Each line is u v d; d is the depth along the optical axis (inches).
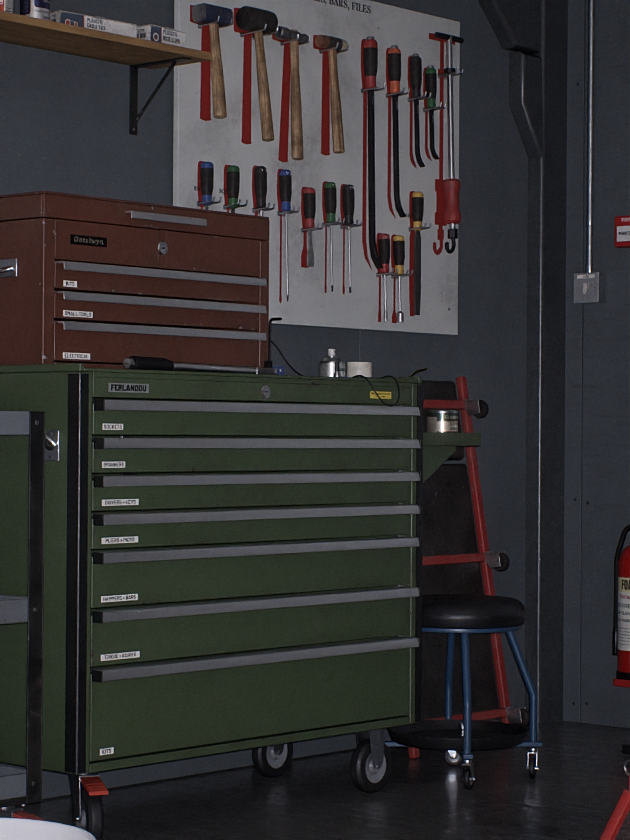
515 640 203.39
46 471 166.51
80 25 185.50
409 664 194.14
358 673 188.73
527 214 242.82
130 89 196.57
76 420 164.02
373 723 190.15
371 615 190.04
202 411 172.45
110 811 183.97
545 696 242.23
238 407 175.67
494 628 198.21
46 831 99.09
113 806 186.43
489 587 228.36
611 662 240.43
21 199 169.83
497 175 238.59
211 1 202.99
